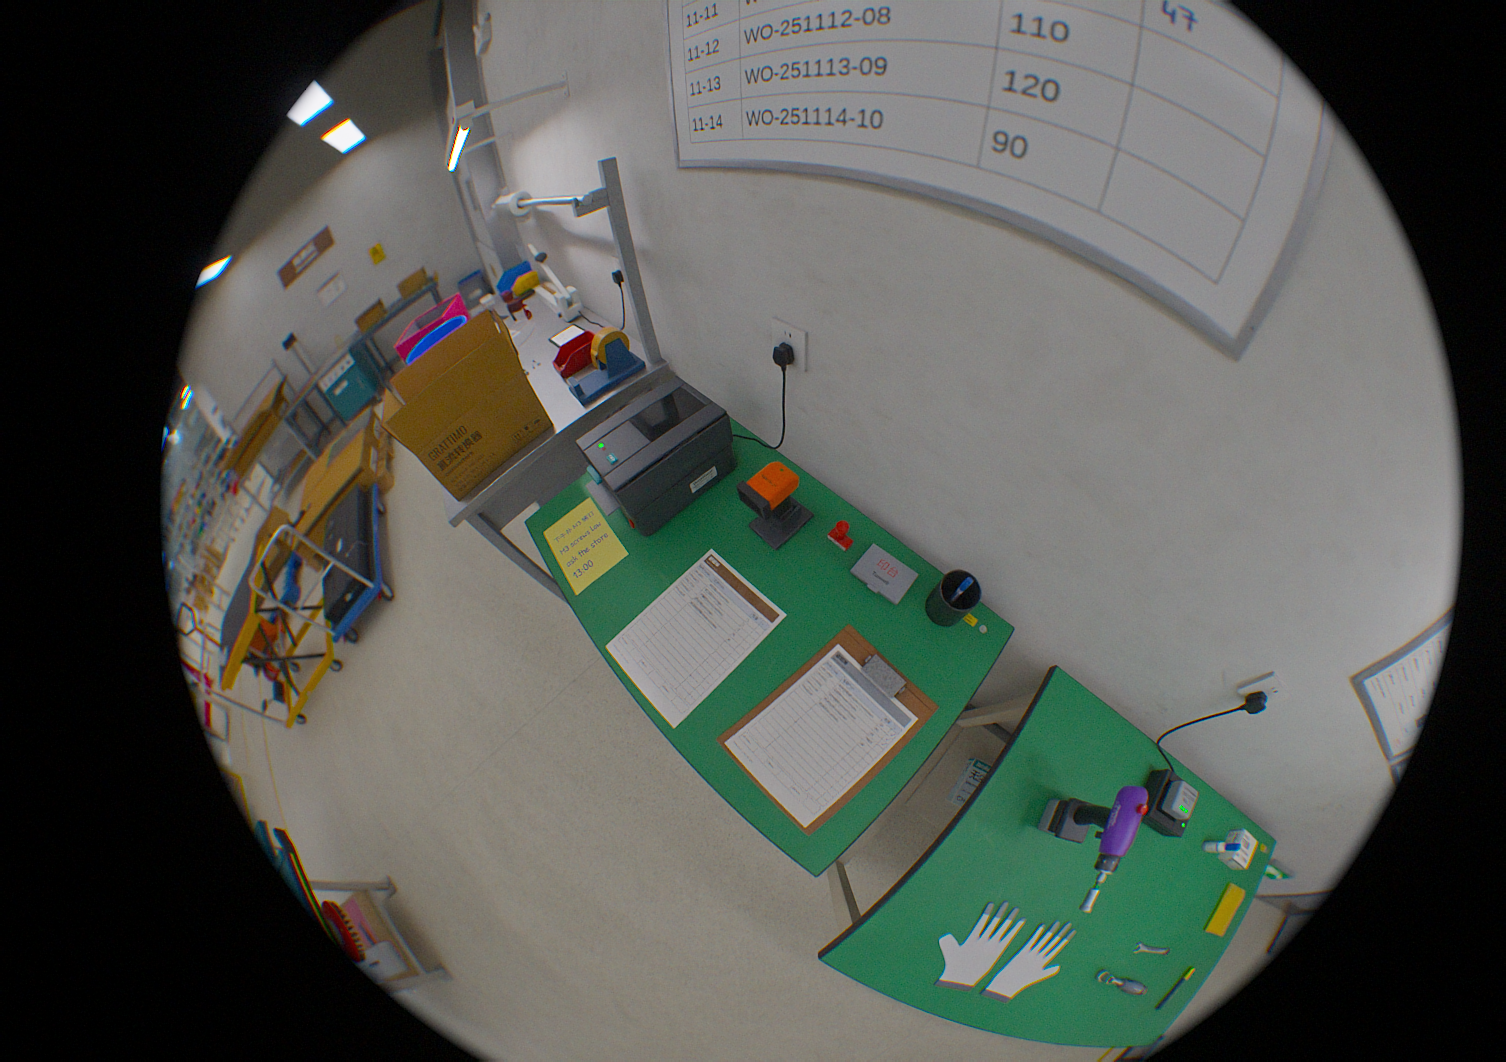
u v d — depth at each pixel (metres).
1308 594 0.198
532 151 0.853
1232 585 0.306
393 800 0.691
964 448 0.565
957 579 0.683
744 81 0.333
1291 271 0.106
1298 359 0.141
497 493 0.857
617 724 1.168
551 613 1.395
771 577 0.746
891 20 0.182
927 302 0.449
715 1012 0.478
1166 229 0.189
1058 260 0.297
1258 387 0.195
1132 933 0.236
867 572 0.737
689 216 0.629
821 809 0.499
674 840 0.938
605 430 0.724
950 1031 0.377
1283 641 0.244
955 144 0.272
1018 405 0.450
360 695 0.937
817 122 0.340
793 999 0.550
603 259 1.019
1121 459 0.376
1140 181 0.177
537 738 1.084
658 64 0.362
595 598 0.702
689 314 0.878
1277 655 0.256
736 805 0.501
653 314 1.016
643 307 0.917
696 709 0.594
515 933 0.521
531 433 0.872
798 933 0.746
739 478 0.884
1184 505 0.331
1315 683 0.186
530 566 1.084
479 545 1.555
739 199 0.524
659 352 1.057
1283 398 0.173
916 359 0.524
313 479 1.350
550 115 0.631
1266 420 0.200
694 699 0.604
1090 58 0.114
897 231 0.404
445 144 1.499
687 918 0.753
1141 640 0.484
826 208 0.443
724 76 0.337
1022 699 0.728
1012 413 0.464
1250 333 0.173
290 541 1.172
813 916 0.792
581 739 1.114
